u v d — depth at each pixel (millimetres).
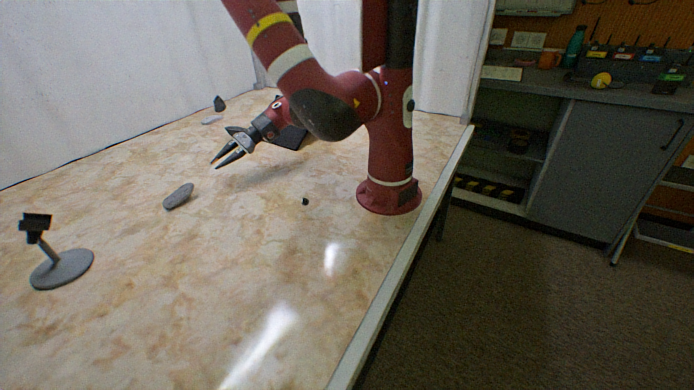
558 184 1672
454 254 1790
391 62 693
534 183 1849
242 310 640
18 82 1013
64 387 529
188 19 1429
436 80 1418
